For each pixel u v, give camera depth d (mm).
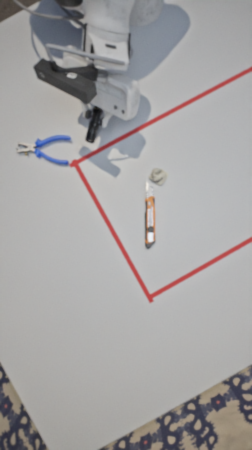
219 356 615
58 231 632
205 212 628
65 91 412
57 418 615
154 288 623
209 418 529
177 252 625
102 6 375
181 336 618
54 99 645
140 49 646
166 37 646
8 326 626
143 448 544
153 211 616
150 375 616
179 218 628
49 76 401
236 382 584
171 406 612
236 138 633
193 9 648
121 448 577
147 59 645
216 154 633
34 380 620
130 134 638
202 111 637
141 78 643
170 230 628
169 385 614
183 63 643
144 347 618
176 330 619
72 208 634
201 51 643
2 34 654
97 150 638
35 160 640
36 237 632
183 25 646
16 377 621
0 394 569
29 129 643
